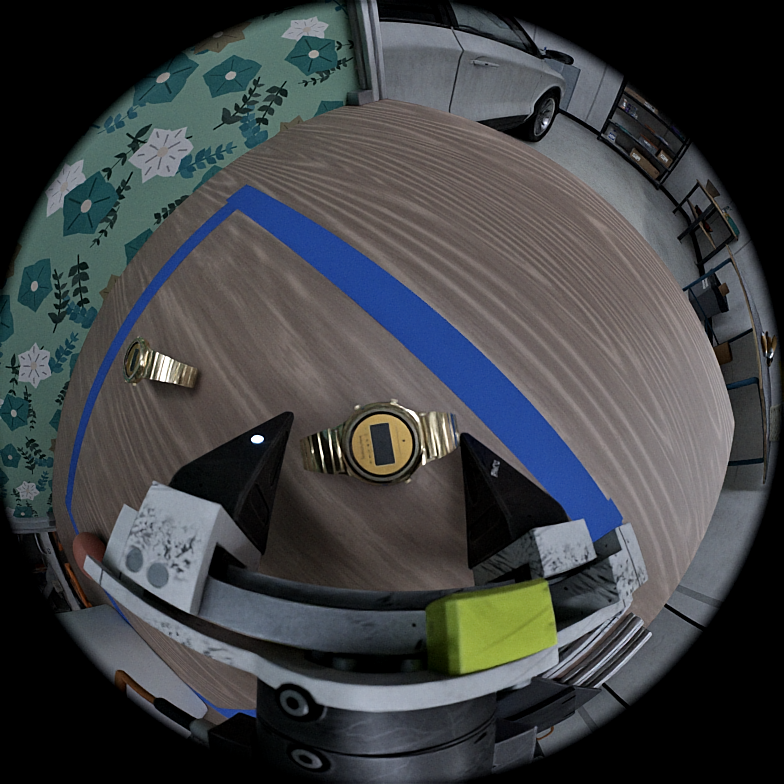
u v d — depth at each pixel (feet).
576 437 0.402
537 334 0.439
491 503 0.252
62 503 0.455
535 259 0.467
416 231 0.493
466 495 0.319
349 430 0.295
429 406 0.431
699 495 0.311
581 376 0.420
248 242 0.525
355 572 0.390
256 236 0.526
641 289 0.441
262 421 0.445
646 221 3.235
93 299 0.521
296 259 0.500
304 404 0.445
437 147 0.560
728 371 1.533
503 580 0.188
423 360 0.443
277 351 0.466
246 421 0.448
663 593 0.259
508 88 1.596
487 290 0.460
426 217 0.500
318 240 0.504
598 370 0.419
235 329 0.482
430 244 0.485
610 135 3.493
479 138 0.572
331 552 0.399
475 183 0.518
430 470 0.414
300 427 0.439
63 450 0.498
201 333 0.489
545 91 1.668
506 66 0.993
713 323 2.233
